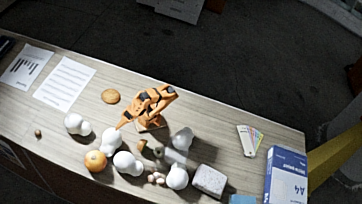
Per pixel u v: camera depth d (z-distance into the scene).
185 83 2.567
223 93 2.614
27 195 1.493
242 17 3.798
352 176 2.137
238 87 2.731
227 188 0.996
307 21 4.625
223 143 1.132
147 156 1.003
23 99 1.000
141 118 1.034
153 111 0.966
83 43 2.576
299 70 3.305
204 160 1.055
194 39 3.077
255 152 1.137
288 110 2.718
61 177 1.038
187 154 1.054
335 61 3.902
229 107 1.279
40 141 0.910
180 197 0.927
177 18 3.222
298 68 3.329
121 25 2.916
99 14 2.964
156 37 2.921
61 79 1.125
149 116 0.988
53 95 1.059
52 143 0.922
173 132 1.105
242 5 4.098
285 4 4.827
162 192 0.923
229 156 1.096
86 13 2.923
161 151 0.992
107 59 2.512
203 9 3.628
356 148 1.418
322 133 2.622
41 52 1.195
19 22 2.559
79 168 0.894
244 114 1.275
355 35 5.401
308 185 1.832
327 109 2.948
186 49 2.913
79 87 1.124
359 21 5.063
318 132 2.631
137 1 3.227
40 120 0.966
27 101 1.001
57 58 1.200
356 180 2.159
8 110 0.943
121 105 1.124
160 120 1.090
